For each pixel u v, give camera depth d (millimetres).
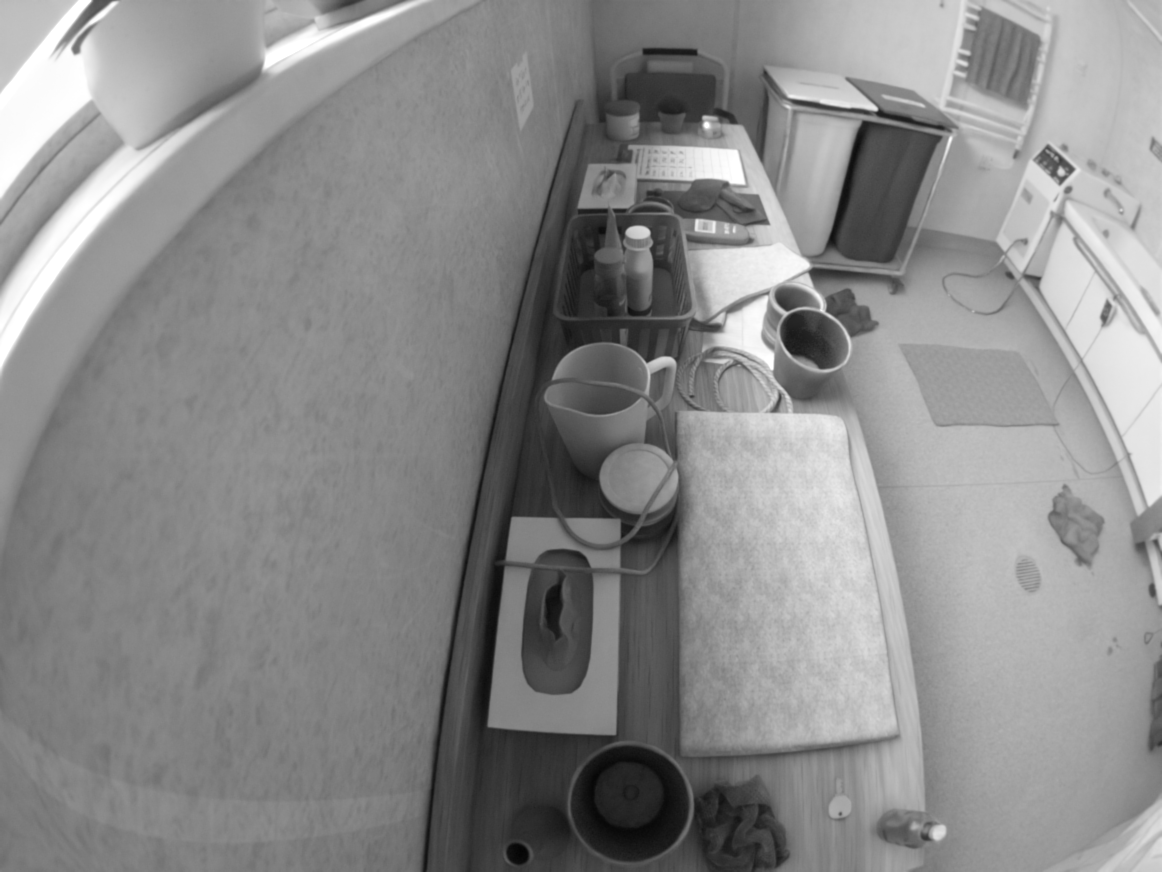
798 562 527
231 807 142
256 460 200
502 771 431
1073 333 1708
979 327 2029
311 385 244
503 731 456
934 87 1701
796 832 374
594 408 654
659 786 411
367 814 255
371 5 247
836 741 407
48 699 64
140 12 71
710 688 453
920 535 1457
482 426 562
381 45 215
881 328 2032
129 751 97
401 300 350
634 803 402
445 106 393
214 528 170
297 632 222
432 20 270
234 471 185
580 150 1214
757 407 682
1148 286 1458
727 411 665
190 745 132
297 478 232
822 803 388
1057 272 1764
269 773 177
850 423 658
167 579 141
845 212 1990
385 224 315
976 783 963
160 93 110
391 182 316
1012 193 2039
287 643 213
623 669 491
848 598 496
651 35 1738
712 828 381
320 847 197
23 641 61
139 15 72
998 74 1448
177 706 131
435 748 386
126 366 124
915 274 2270
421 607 385
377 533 319
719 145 1210
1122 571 1233
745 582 519
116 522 118
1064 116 1541
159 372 140
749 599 507
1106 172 1483
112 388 117
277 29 302
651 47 1783
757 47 1731
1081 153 1667
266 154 185
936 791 982
